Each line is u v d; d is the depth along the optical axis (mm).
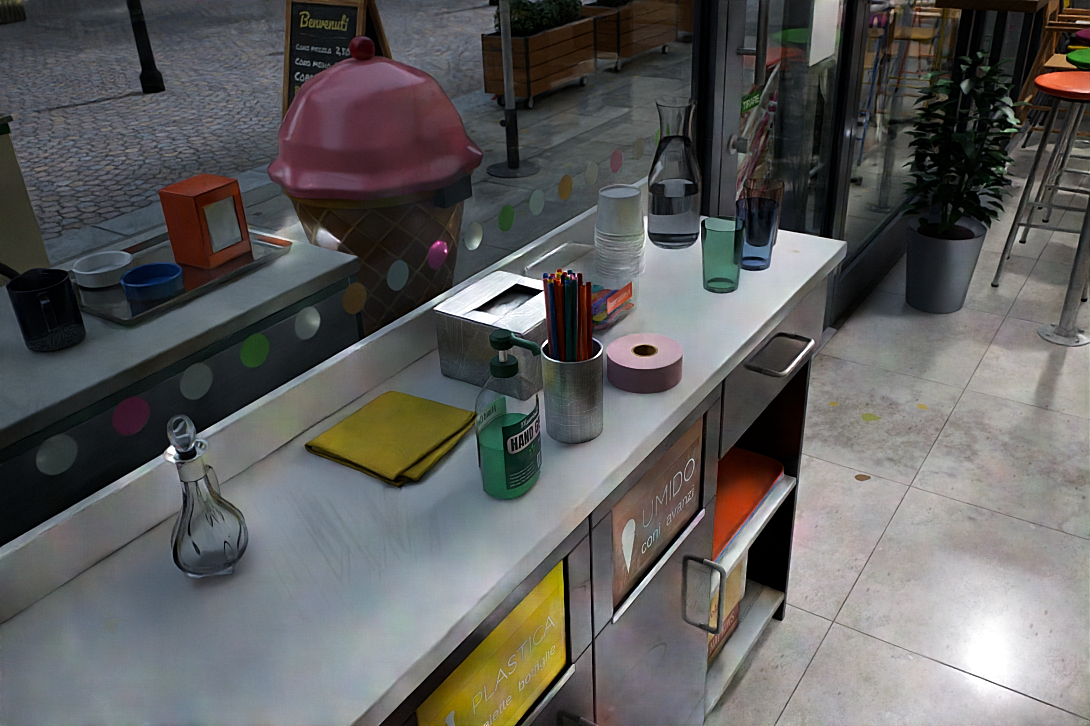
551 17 6337
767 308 1502
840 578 2291
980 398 2977
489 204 4739
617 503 1227
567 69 6539
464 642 984
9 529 1357
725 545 1748
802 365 1751
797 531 2449
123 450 1483
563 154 5435
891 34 5386
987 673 2019
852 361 3213
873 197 4612
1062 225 4203
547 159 5362
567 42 6462
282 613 945
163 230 1978
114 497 1020
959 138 3164
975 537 2402
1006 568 2299
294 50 4887
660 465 1315
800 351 1719
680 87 6747
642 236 1605
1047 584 2246
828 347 3305
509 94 5003
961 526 2442
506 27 4843
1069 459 2677
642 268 1637
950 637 2112
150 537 1059
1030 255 3929
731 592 1946
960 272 3394
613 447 1179
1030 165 4941
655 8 7361
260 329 1654
